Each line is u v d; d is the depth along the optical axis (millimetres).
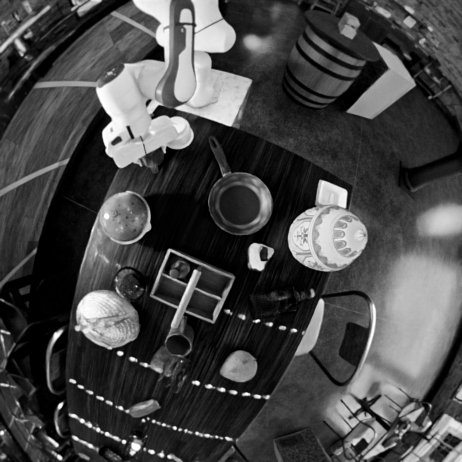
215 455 558
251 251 632
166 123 462
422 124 2043
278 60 1768
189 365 574
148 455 515
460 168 968
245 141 676
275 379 625
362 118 1824
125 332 516
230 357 558
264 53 1759
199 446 558
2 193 732
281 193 675
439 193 1945
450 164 1081
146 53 1507
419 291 1762
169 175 640
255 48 1755
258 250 623
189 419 573
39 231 1270
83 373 540
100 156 1491
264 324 637
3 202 766
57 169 1270
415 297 1748
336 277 1632
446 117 2324
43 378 742
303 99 1591
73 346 549
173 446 544
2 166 660
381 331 1659
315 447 1120
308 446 1168
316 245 454
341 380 1572
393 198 1781
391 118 1910
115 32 922
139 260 610
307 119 1723
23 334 619
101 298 517
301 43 1072
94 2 505
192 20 220
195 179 648
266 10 1896
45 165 1104
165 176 638
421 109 2105
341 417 1539
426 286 1786
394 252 1733
